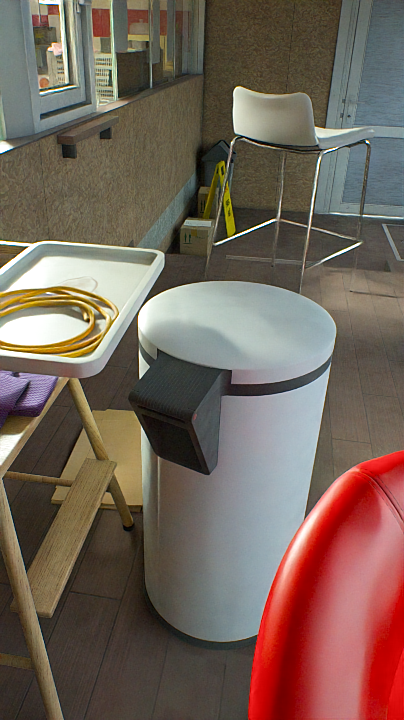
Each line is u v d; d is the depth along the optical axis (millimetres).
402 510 430
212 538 1025
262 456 932
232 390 860
